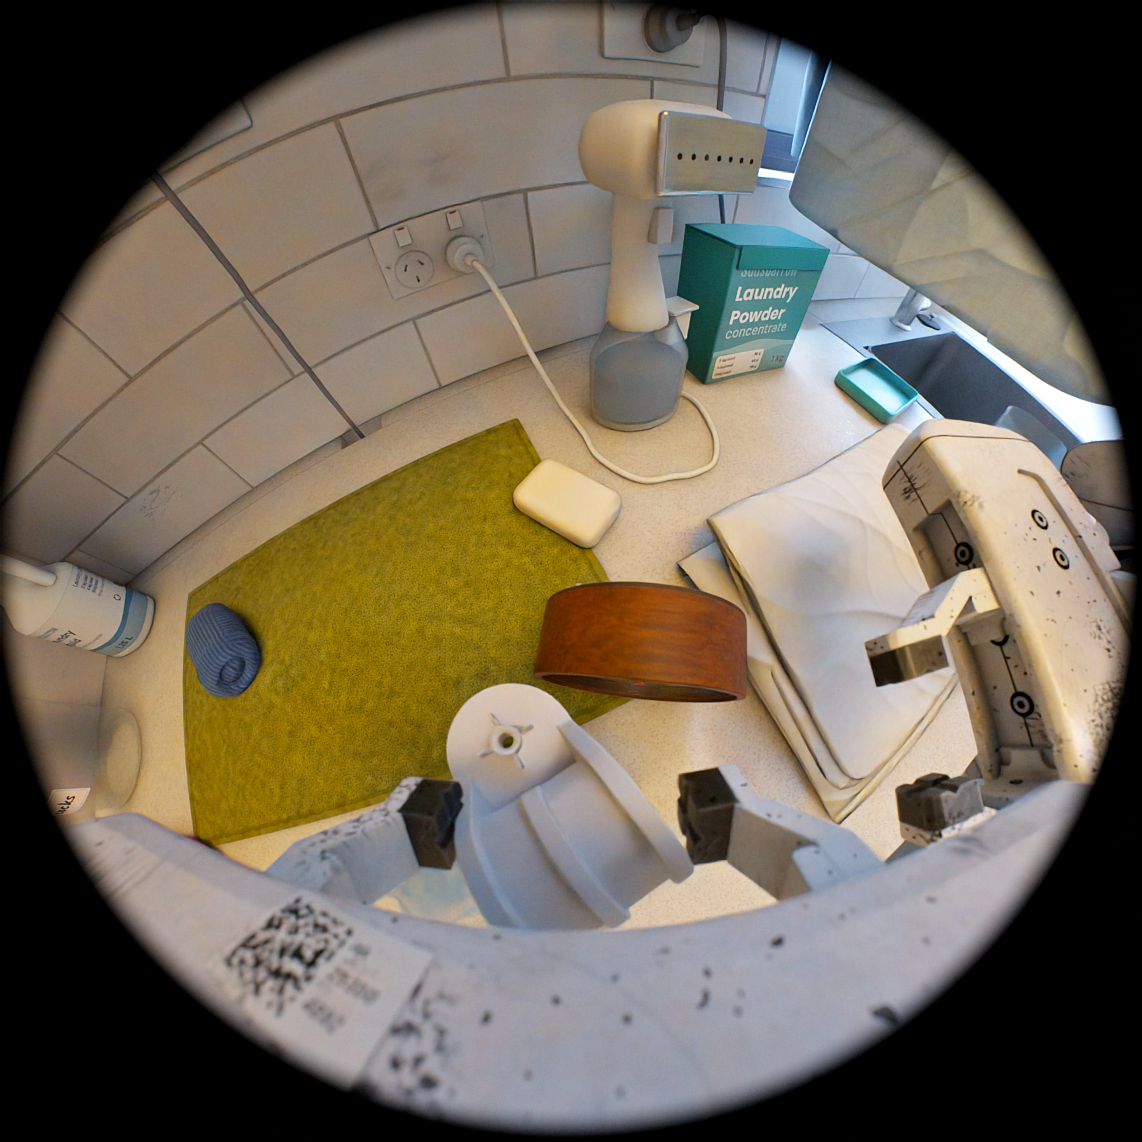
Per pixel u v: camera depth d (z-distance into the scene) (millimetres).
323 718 236
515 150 200
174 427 245
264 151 123
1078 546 55
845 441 325
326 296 246
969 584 67
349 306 267
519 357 420
